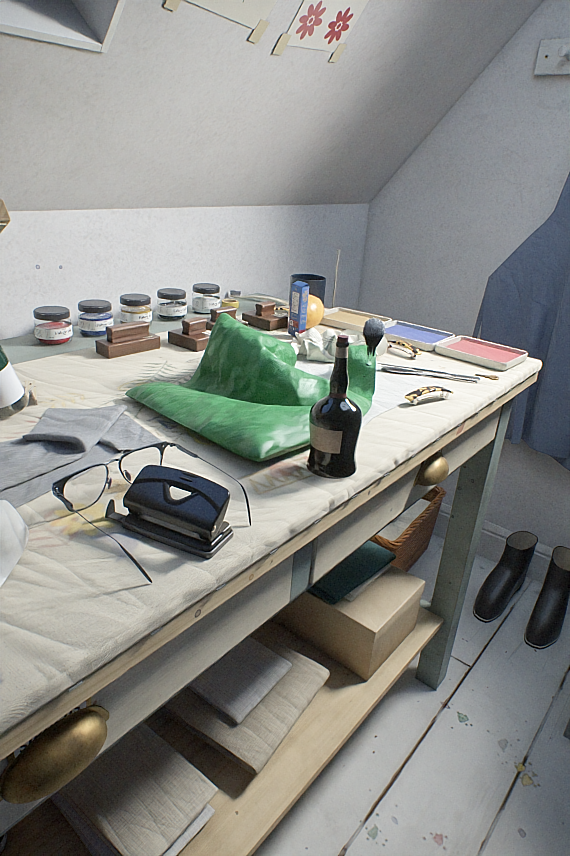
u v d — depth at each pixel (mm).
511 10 1450
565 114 1537
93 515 593
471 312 1847
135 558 536
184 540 550
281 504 635
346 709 1173
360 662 1234
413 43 1335
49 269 1161
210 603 539
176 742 1084
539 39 1527
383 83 1403
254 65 1106
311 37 1127
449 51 1448
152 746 999
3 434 743
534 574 1946
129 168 1151
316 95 1294
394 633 1281
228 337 895
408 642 1349
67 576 507
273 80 1172
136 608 478
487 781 1297
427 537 2003
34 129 947
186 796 925
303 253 1770
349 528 793
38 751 454
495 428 1192
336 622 1246
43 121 943
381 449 773
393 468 766
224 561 541
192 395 821
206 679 1126
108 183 1154
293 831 1174
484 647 1663
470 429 1067
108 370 979
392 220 1927
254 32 1034
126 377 954
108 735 528
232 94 1139
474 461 1256
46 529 567
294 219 1689
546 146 1586
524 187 1649
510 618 1776
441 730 1407
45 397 859
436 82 1540
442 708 1469
